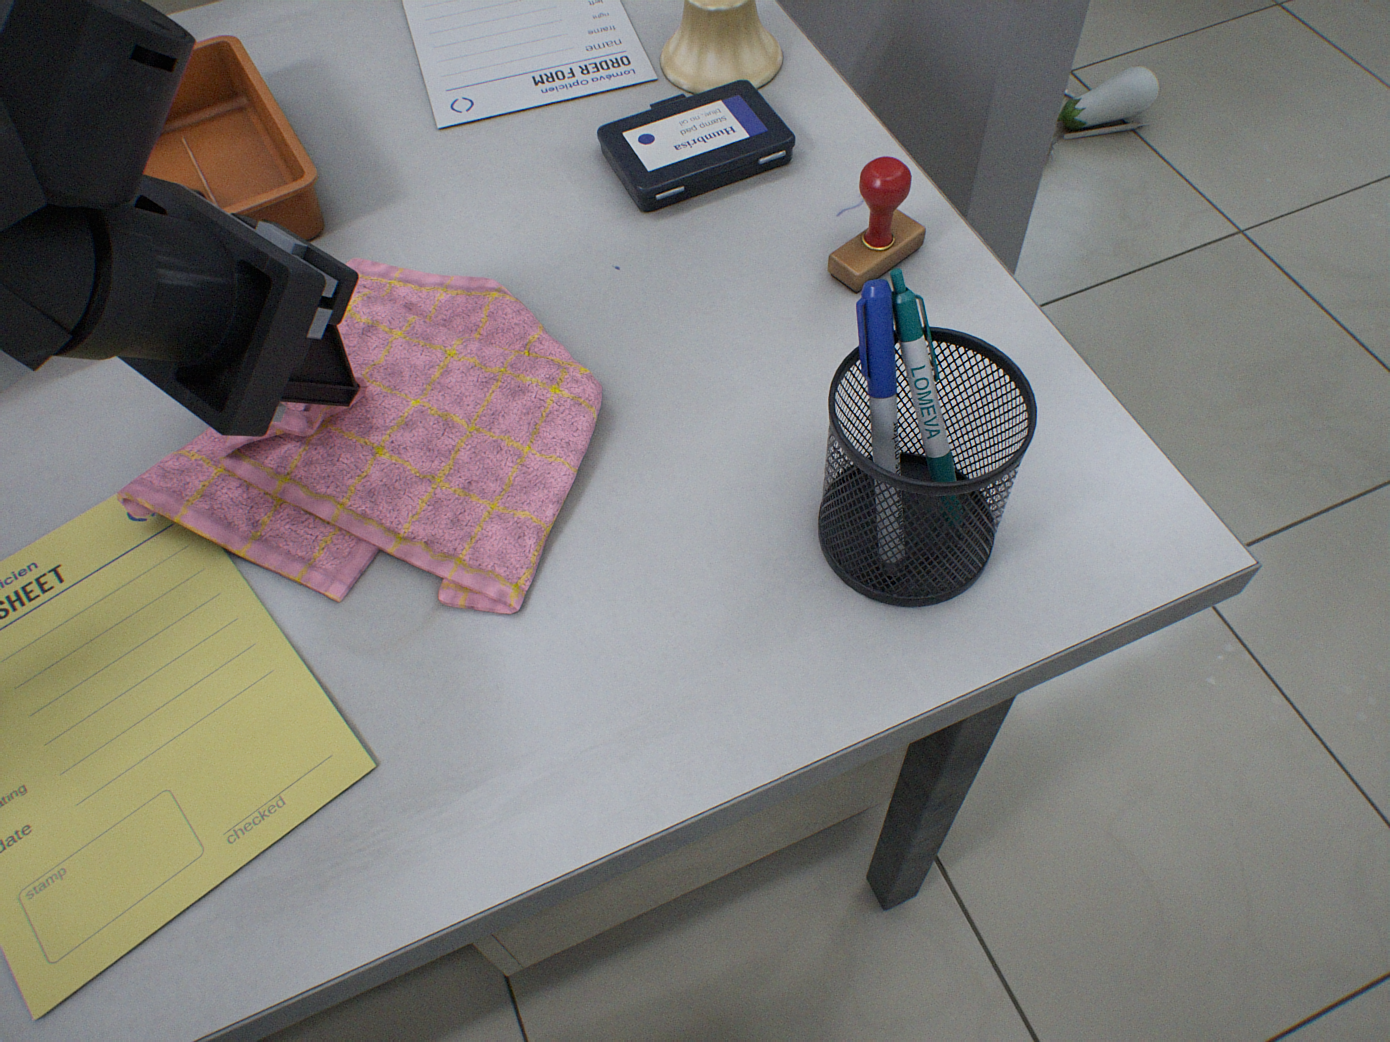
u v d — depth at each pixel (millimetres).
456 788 450
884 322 431
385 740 463
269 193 600
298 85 730
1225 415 1473
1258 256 1642
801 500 525
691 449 545
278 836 439
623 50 736
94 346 380
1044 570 498
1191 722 1229
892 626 485
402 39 756
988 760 1212
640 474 537
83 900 427
